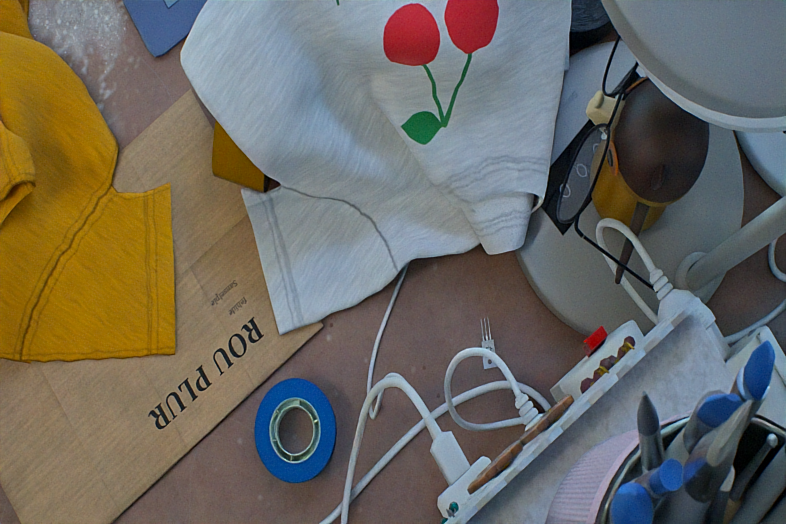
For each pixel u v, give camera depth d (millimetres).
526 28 868
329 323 927
